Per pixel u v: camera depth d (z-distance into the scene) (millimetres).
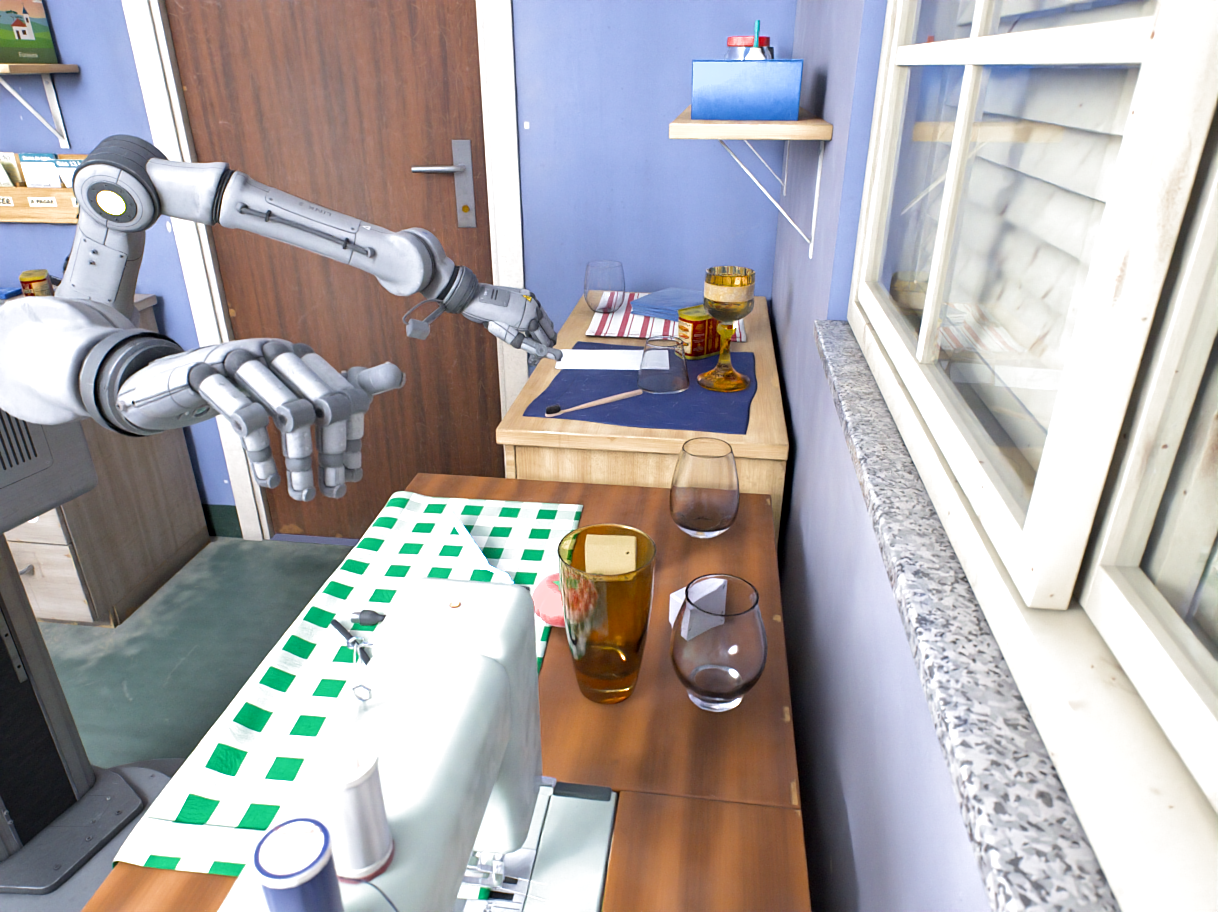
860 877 600
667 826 625
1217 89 289
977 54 524
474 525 1034
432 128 1908
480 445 2253
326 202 2017
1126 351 332
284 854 268
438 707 406
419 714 402
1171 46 290
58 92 1963
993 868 304
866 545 648
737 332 1644
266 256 2099
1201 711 293
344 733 391
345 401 449
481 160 1925
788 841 613
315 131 1947
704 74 1063
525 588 508
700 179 1854
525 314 1100
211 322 2161
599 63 1779
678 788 658
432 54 1839
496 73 1805
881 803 548
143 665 1945
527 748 500
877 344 767
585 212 1920
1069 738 329
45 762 1325
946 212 581
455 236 2011
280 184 2013
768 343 1584
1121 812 287
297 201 1011
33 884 1250
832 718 759
